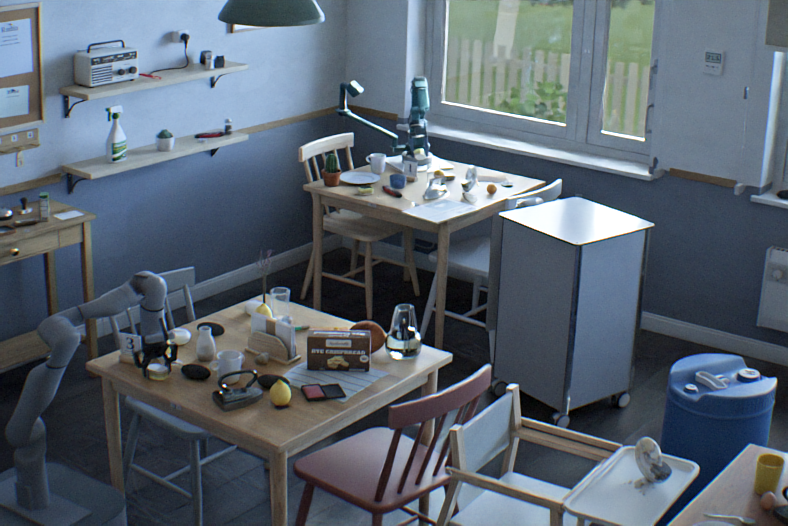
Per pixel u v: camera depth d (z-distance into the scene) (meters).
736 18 5.245
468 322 5.801
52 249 4.721
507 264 4.875
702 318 5.596
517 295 4.849
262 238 6.255
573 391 4.723
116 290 3.401
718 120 5.380
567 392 4.692
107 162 5.174
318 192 5.538
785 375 5.274
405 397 4.986
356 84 5.677
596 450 3.250
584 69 5.904
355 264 6.292
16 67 4.807
